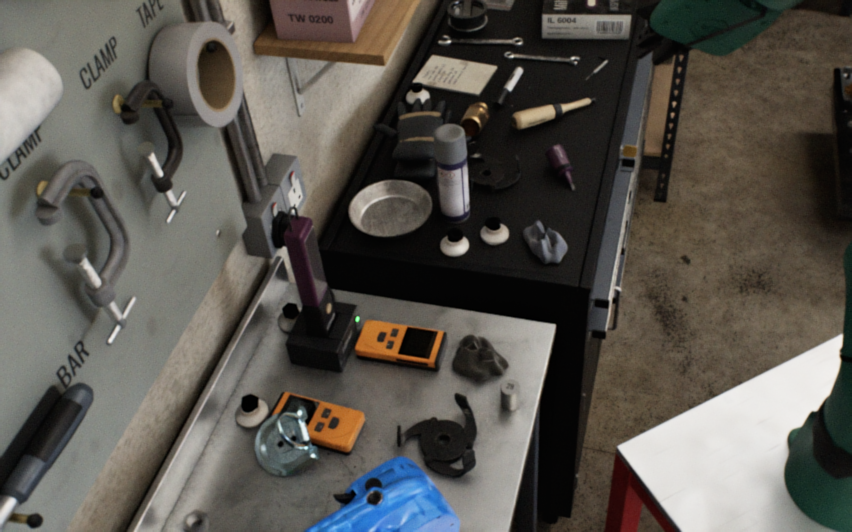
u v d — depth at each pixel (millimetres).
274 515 1152
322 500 1162
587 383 1800
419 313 1377
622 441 2184
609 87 1752
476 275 1423
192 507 1169
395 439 1219
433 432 1206
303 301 1245
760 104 3086
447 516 1036
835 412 1038
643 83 1869
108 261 884
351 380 1296
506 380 1225
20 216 797
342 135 1656
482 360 1276
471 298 1475
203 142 1095
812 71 3198
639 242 2660
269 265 1421
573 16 1846
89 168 822
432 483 1079
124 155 938
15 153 780
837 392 1029
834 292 2467
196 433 1202
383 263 1471
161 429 1163
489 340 1329
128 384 1009
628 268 2589
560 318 1444
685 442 1232
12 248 793
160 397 1148
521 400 1249
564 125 1679
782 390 1280
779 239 2625
